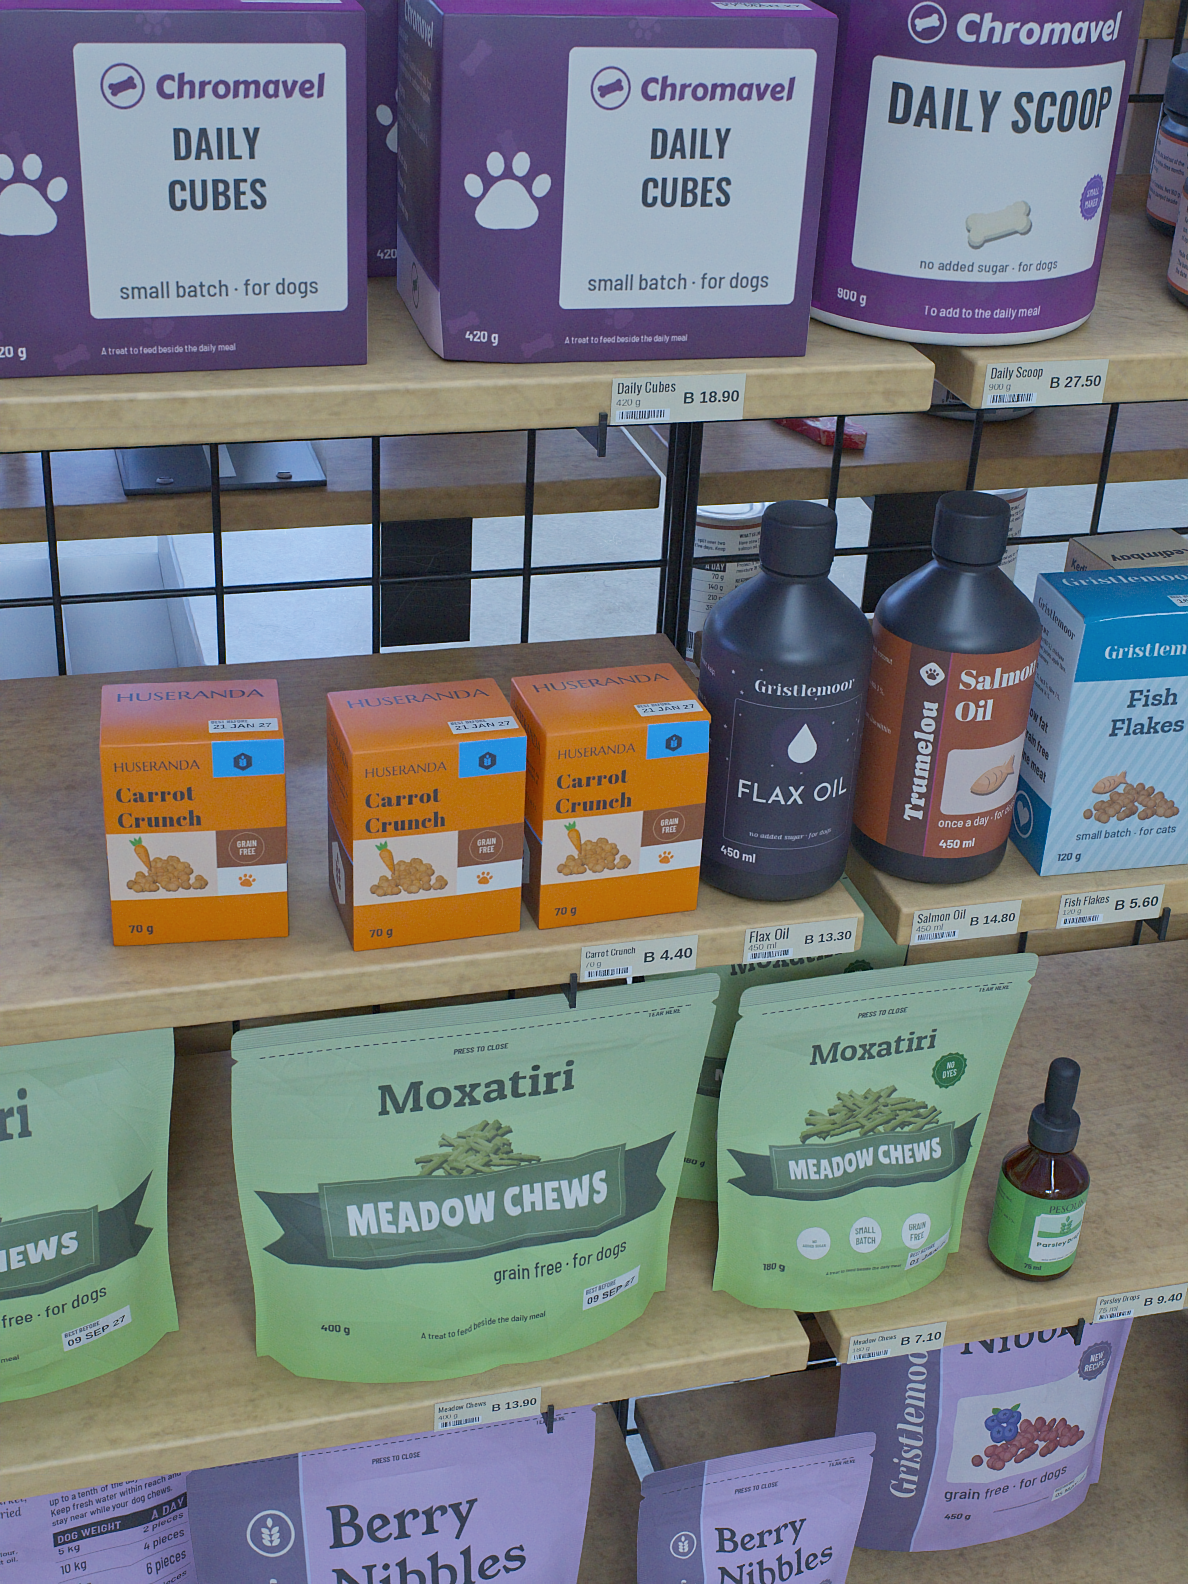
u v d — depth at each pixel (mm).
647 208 745
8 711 1029
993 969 975
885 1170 1014
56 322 717
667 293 762
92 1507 1110
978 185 772
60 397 709
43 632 1297
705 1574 1125
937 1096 1008
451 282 743
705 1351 1007
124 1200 935
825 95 741
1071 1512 1349
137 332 726
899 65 760
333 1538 1056
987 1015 995
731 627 862
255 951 855
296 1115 921
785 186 753
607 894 880
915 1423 1260
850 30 768
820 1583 1154
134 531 1066
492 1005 910
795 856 893
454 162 723
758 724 865
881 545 1174
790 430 1202
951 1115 1021
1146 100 1087
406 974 855
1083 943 1363
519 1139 954
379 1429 970
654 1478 1093
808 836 890
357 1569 1061
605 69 719
